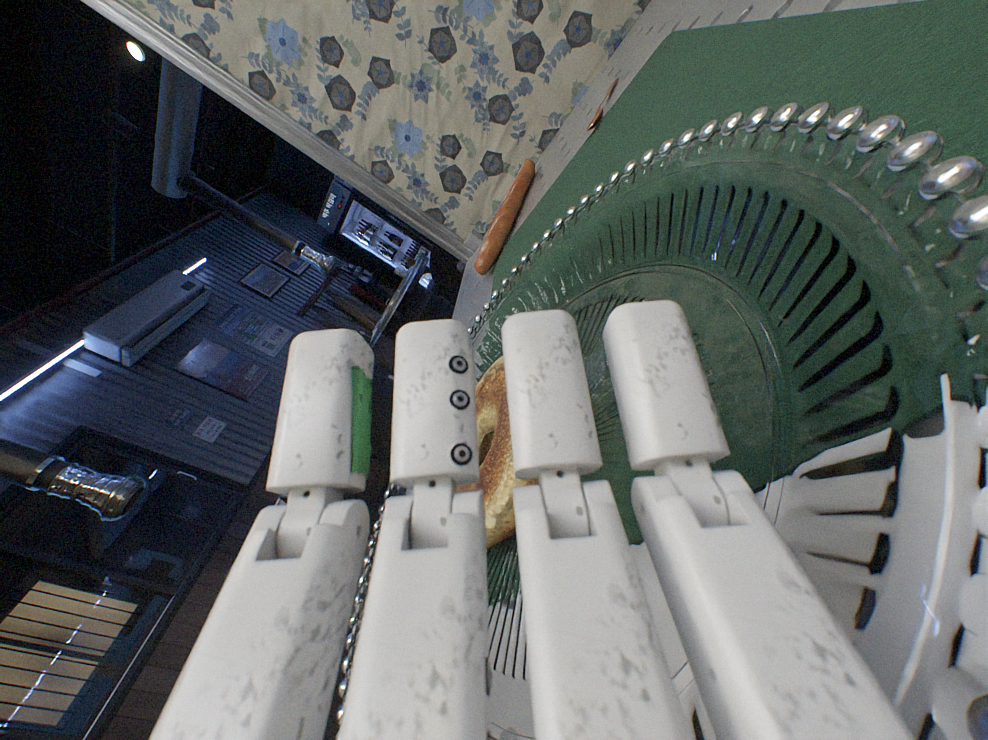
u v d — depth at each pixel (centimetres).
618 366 6.7
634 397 6.2
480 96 61.5
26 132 210.8
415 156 67.8
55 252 256.9
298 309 430.2
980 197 6.6
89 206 279.0
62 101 220.9
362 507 6.2
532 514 5.3
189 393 308.1
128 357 283.7
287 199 535.5
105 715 192.5
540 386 6.2
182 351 323.5
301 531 5.6
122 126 195.9
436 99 62.1
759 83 20.2
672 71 31.9
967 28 11.9
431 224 72.7
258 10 56.1
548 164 57.3
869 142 9.0
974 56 11.3
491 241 53.2
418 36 57.1
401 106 63.0
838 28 17.0
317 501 5.9
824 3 19.2
